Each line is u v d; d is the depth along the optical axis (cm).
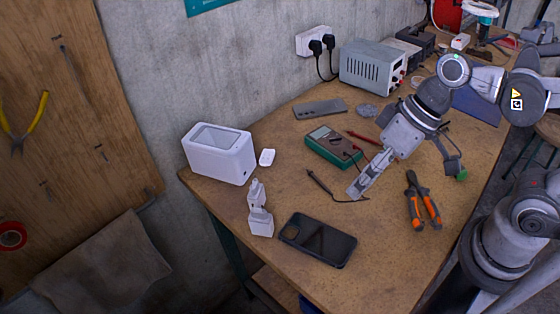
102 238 62.2
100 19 49.4
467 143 79.9
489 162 73.5
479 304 41.6
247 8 73.6
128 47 56.7
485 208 155.8
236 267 109.9
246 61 81.8
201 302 118.6
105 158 57.9
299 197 71.2
